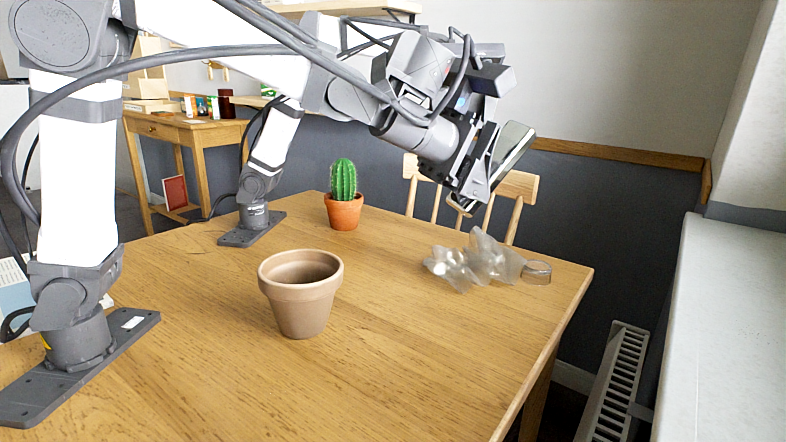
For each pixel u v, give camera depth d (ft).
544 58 4.080
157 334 1.821
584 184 4.192
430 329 1.926
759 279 1.821
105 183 1.397
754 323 1.493
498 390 1.576
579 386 4.824
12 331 1.694
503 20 4.208
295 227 3.049
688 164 3.601
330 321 1.958
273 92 5.958
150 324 1.845
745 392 1.163
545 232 4.580
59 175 1.317
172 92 8.392
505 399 1.534
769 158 2.326
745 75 2.631
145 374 1.590
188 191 9.251
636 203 3.959
